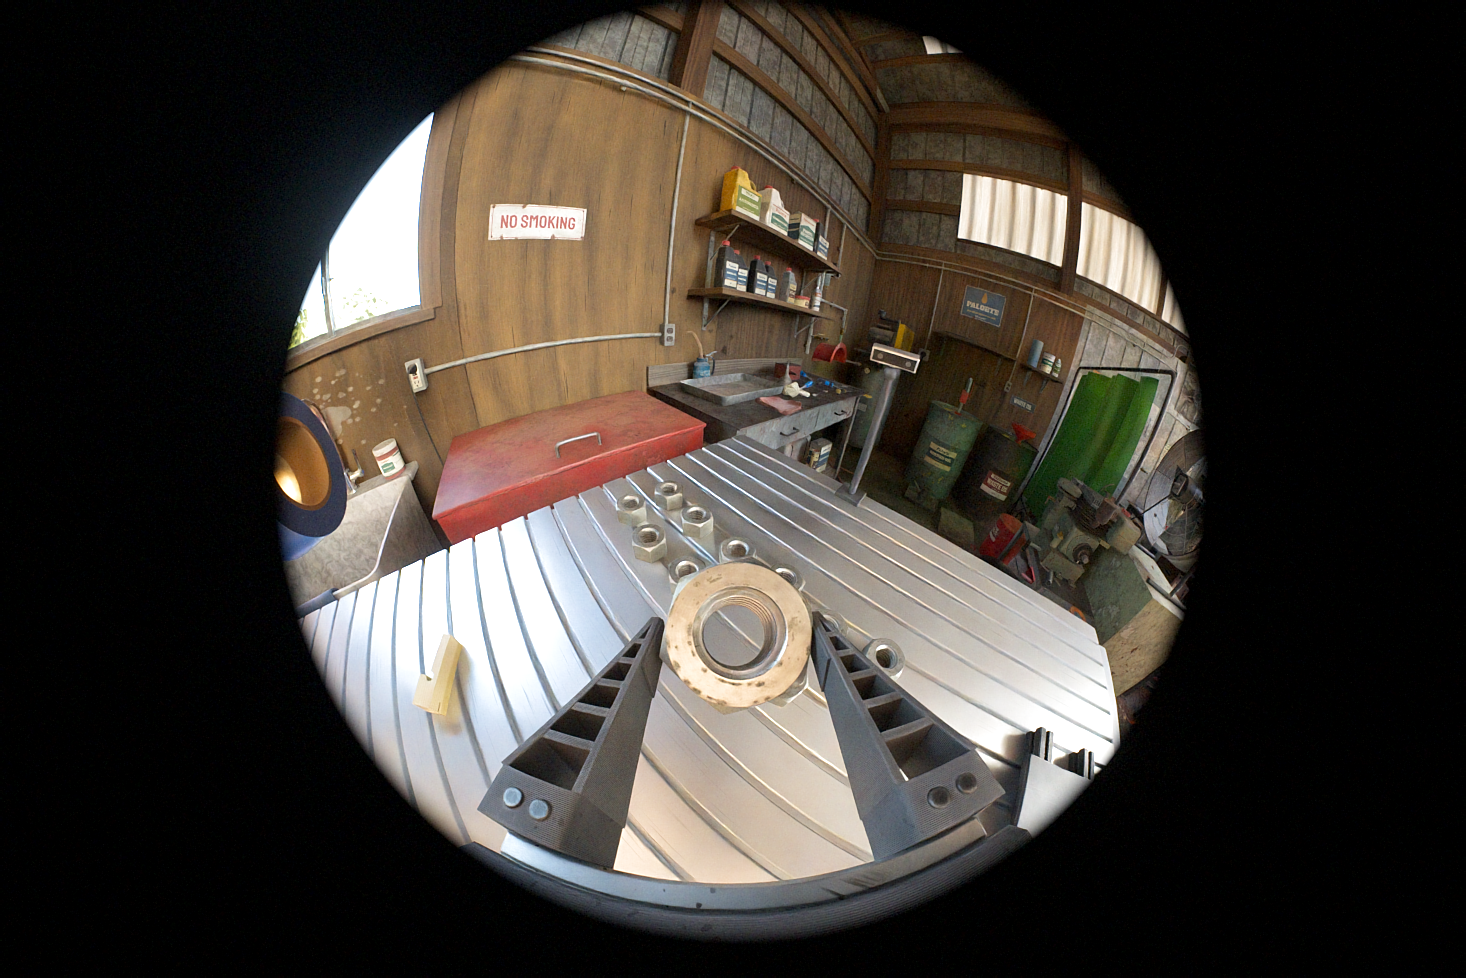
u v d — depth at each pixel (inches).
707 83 22.61
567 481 23.03
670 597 12.99
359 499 13.09
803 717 8.30
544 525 15.60
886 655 10.21
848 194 70.44
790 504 21.16
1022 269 54.64
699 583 3.49
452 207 12.09
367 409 13.85
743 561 3.78
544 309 29.02
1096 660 6.27
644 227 32.61
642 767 5.95
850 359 113.05
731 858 3.34
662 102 19.15
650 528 15.51
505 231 19.11
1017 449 62.88
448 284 17.20
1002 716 6.46
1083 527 22.33
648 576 13.91
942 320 84.03
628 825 3.92
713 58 17.91
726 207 35.29
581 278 30.61
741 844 3.97
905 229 81.53
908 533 19.41
